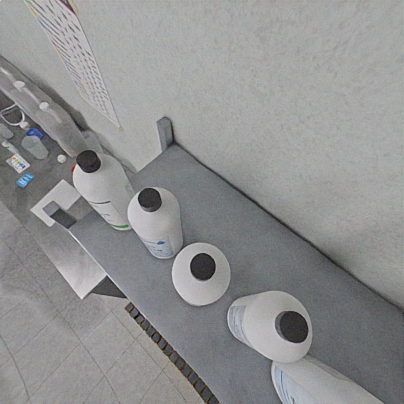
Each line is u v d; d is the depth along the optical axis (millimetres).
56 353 1667
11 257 1965
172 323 461
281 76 313
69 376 1614
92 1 505
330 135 322
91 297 1832
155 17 400
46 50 925
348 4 236
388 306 483
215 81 405
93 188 370
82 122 1354
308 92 302
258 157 463
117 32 507
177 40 400
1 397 1613
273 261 519
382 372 440
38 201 1217
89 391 1580
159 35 422
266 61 313
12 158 1338
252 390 415
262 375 424
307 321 285
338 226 437
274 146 413
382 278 455
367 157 307
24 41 1047
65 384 1601
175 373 1615
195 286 297
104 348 1676
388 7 227
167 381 1595
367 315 473
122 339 1704
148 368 1626
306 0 250
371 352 449
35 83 1538
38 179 1278
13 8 870
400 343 460
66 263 1074
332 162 350
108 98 804
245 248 531
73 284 1033
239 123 435
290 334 251
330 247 500
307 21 256
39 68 1194
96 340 1698
